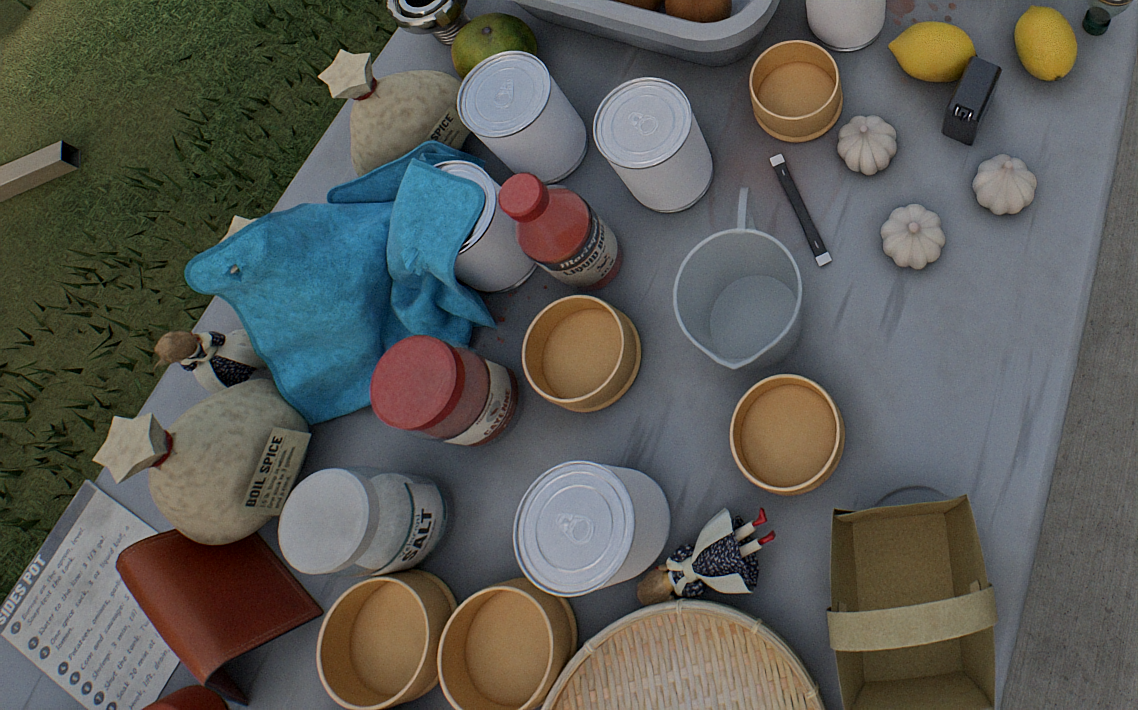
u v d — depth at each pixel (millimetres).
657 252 688
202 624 464
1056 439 610
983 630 490
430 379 516
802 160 735
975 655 506
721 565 532
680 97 648
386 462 591
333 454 593
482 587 547
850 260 686
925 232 661
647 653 523
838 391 628
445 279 571
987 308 663
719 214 707
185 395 611
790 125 710
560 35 806
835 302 666
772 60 760
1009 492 588
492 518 573
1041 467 597
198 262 509
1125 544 1176
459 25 786
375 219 617
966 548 534
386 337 625
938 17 819
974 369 637
